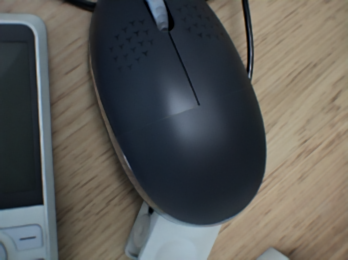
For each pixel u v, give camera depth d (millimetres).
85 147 188
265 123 222
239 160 147
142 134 145
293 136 230
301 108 229
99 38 155
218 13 201
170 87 143
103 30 153
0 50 141
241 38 208
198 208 150
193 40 147
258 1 208
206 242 193
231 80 149
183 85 143
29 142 150
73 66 180
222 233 223
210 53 148
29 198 153
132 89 145
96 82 160
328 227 251
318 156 239
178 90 143
